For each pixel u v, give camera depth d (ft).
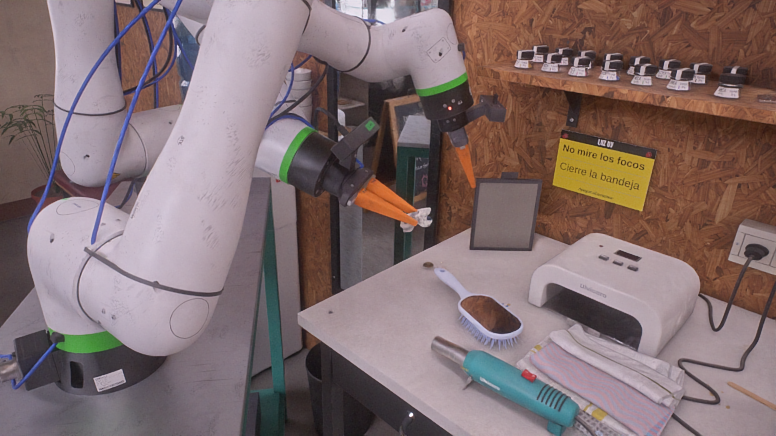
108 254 2.023
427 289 3.420
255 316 3.083
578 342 2.823
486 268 3.685
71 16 2.992
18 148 10.668
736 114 2.501
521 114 4.031
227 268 2.073
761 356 2.903
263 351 6.798
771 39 2.867
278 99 3.271
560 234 4.089
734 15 2.948
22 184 10.909
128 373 2.476
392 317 3.133
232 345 2.777
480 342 2.941
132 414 2.340
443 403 2.517
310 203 6.360
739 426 2.446
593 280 2.940
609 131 3.601
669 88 2.851
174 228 1.881
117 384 2.454
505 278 3.569
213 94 1.921
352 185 2.824
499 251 3.917
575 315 3.146
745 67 2.979
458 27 4.205
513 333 2.848
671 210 3.467
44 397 2.424
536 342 2.954
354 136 2.706
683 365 2.815
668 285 2.937
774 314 3.228
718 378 2.733
